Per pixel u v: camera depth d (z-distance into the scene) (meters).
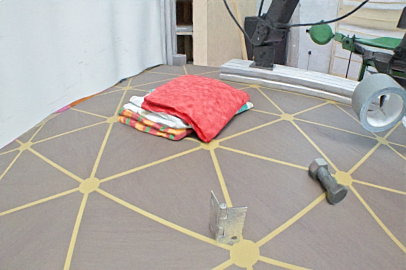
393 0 2.110
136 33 0.653
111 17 0.539
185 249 0.200
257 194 0.260
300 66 3.144
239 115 0.439
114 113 0.454
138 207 0.244
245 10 2.530
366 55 0.323
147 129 0.381
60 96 0.484
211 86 0.405
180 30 1.843
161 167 0.305
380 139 0.361
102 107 0.484
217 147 0.346
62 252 0.185
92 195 0.257
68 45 0.462
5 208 0.223
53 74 0.448
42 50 0.400
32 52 0.375
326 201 0.243
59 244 0.192
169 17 0.699
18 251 0.177
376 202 0.232
